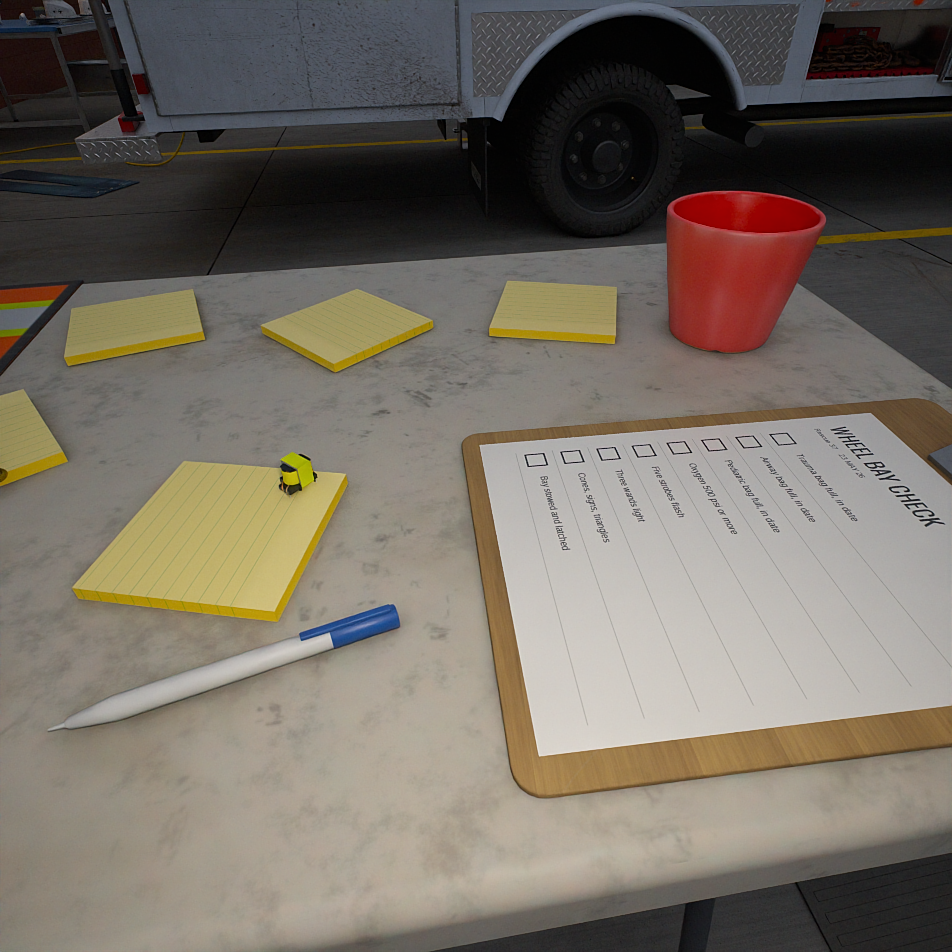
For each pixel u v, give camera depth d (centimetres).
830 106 320.7
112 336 50.8
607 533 32.4
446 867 20.7
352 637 27.2
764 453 37.6
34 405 44.1
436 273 62.8
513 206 340.7
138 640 28.1
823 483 35.3
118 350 49.4
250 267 273.9
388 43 229.7
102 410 43.5
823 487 35.0
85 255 290.1
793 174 384.4
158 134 247.3
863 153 425.7
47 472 38.0
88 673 26.8
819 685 25.3
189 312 54.3
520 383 45.4
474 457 37.8
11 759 23.8
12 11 698.2
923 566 30.2
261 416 42.5
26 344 51.5
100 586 29.6
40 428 40.4
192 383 46.2
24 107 662.3
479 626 28.3
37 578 31.1
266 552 31.2
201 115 235.7
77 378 47.1
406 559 31.7
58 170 427.9
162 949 19.2
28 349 51.0
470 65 238.9
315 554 32.1
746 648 26.7
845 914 81.3
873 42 266.5
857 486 35.0
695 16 240.0
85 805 22.4
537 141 267.8
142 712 25.0
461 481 36.6
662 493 34.8
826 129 493.3
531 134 274.4
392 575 30.9
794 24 246.7
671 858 21.0
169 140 505.1
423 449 39.2
